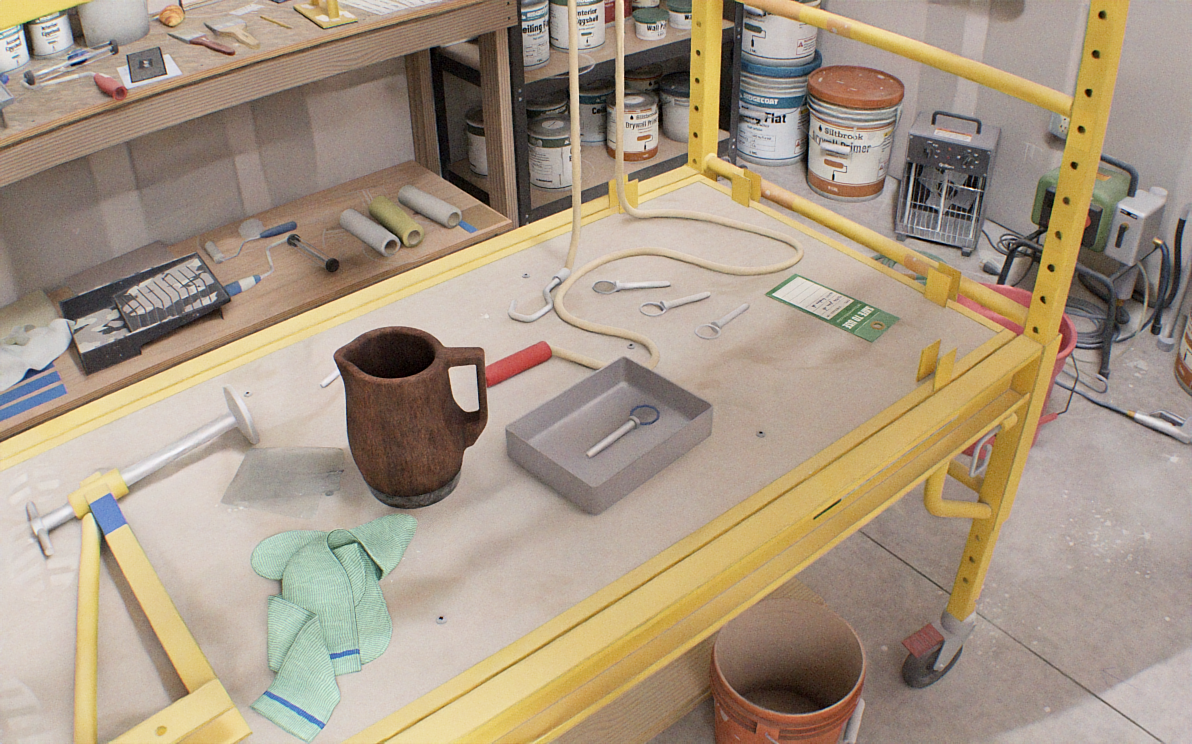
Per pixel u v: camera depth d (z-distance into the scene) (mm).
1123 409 2452
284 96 2906
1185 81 2544
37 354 2398
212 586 1049
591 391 1286
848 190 3367
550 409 1241
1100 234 2521
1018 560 2080
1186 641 1868
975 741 1724
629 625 1009
